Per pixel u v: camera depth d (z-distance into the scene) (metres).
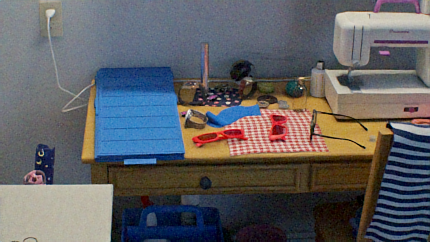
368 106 2.306
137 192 2.168
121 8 2.502
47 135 2.662
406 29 2.254
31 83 2.582
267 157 2.139
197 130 2.257
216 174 2.166
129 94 2.399
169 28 2.541
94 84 2.519
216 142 2.195
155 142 2.140
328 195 2.836
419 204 1.969
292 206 2.843
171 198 2.794
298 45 2.595
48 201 1.903
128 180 2.155
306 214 2.862
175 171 2.155
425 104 2.317
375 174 1.965
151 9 2.511
